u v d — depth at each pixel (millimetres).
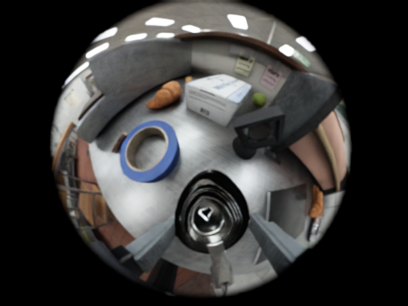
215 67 332
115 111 151
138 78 157
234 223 52
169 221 55
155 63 165
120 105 158
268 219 74
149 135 140
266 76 226
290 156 151
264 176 122
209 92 122
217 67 327
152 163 119
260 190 109
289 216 66
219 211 74
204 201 81
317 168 72
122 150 97
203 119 174
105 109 115
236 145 135
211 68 347
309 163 94
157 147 133
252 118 83
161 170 92
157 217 80
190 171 120
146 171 89
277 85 225
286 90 112
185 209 65
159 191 100
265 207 93
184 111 183
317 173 75
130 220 66
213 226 63
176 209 58
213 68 343
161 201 94
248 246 57
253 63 214
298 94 67
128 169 86
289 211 72
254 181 117
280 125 68
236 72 300
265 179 119
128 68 104
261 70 220
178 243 63
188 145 140
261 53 146
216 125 169
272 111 66
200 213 72
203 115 178
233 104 115
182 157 129
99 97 96
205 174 103
